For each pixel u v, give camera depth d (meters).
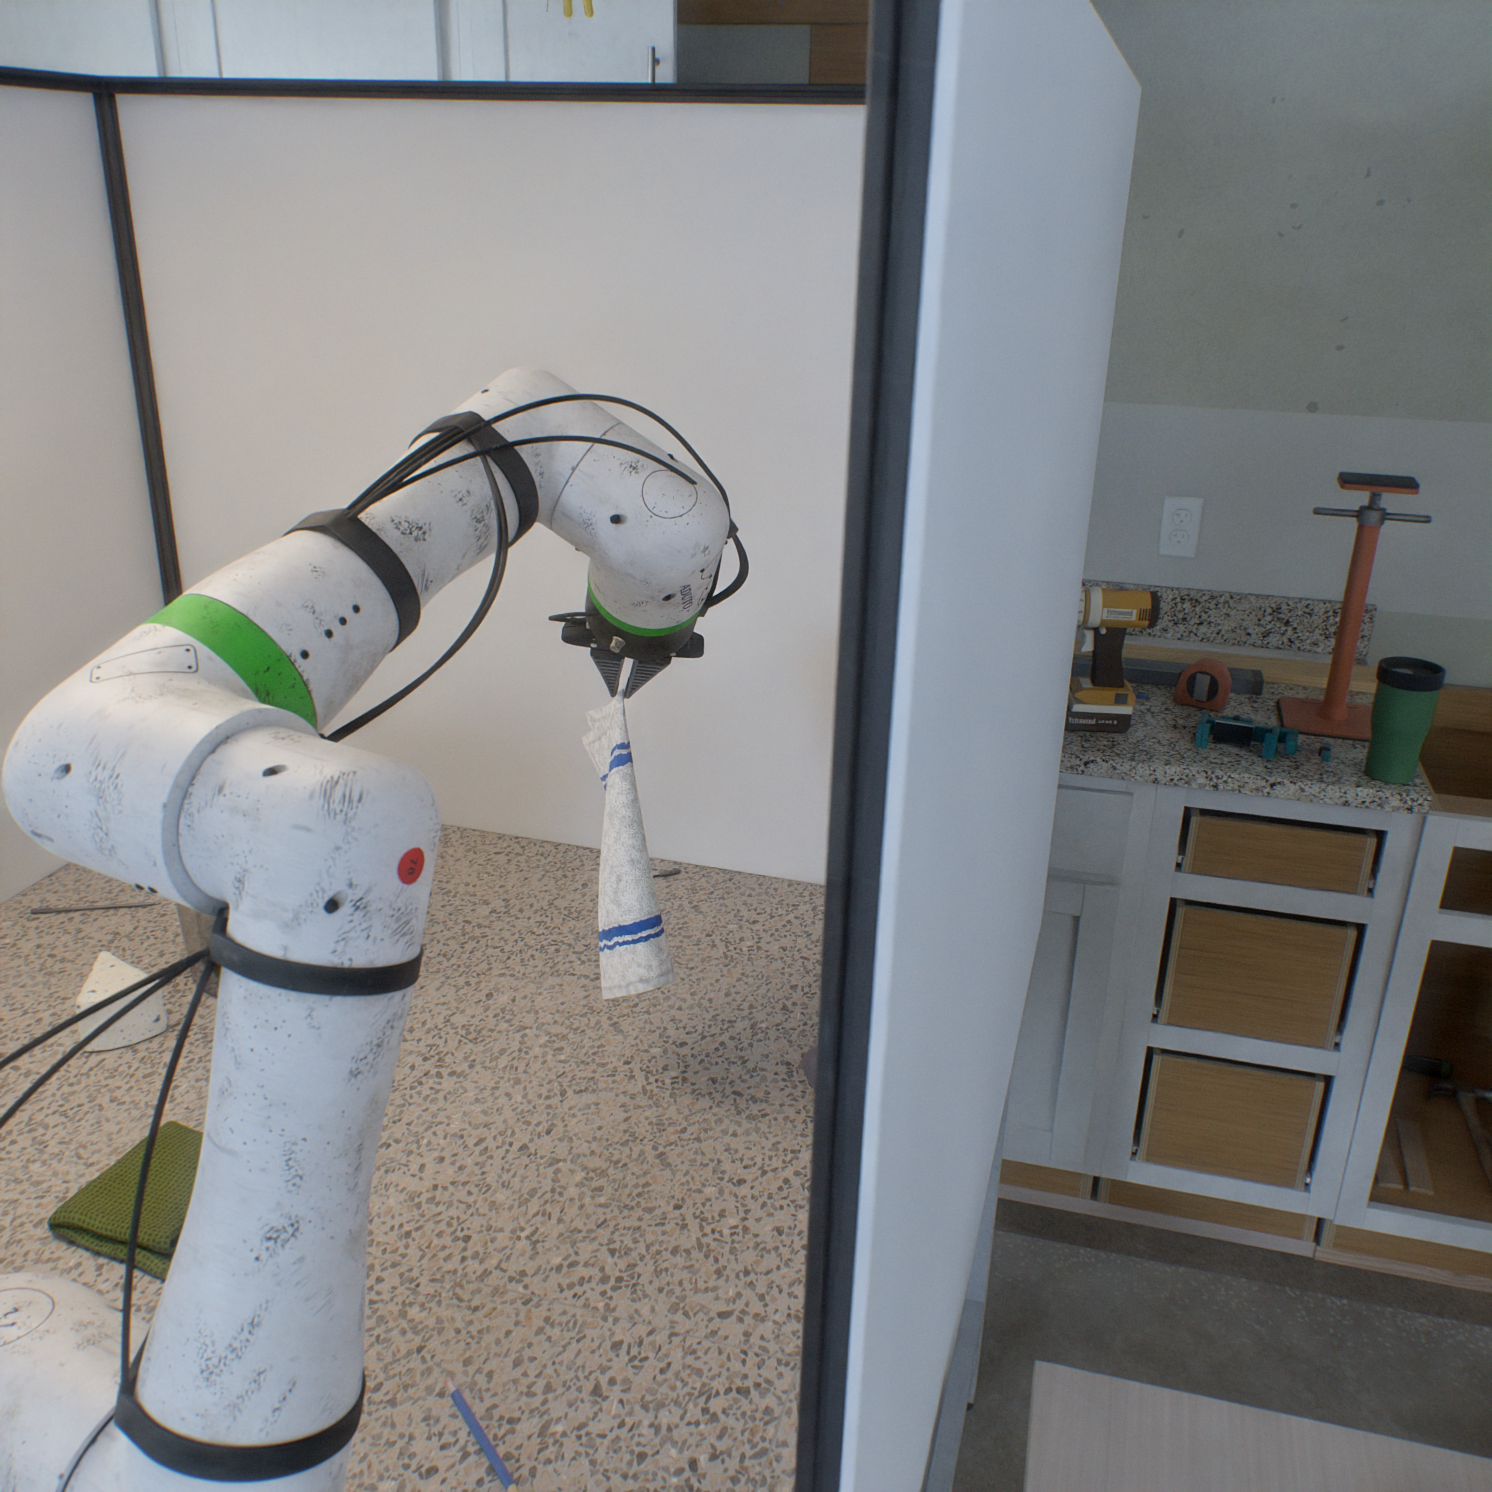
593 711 1.494
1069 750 2.167
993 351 0.556
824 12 2.453
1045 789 1.492
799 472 1.760
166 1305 0.770
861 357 0.429
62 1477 0.795
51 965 1.724
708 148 1.652
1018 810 1.093
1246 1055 2.295
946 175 0.404
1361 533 2.182
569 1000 1.676
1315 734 2.244
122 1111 1.465
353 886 0.733
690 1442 1.101
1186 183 2.423
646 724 1.951
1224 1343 2.302
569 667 1.954
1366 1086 2.255
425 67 2.356
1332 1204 2.353
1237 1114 2.338
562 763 2.014
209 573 2.073
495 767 2.049
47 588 1.866
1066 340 0.931
